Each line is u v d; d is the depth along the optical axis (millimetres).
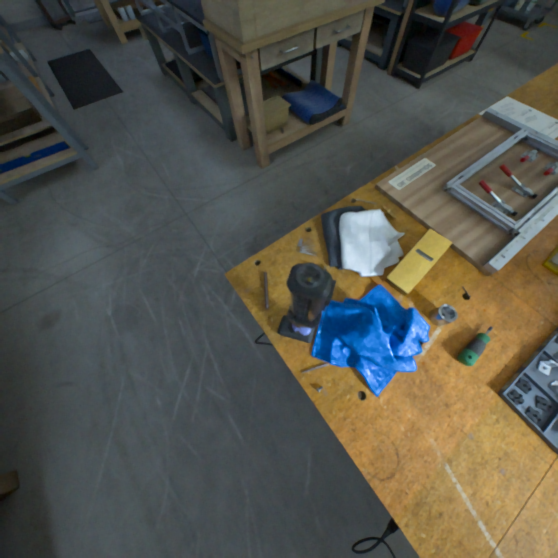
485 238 686
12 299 1627
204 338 1476
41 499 1144
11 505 1137
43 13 3721
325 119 2143
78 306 1592
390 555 1032
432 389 529
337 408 517
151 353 1442
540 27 3329
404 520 434
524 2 3394
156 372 1392
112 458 1211
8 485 1132
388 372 543
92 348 1464
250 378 1366
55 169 2221
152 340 1478
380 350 514
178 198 2017
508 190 767
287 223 1868
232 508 1113
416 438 489
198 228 1866
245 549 1051
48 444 1244
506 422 498
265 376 1369
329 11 1478
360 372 526
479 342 547
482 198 754
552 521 429
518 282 640
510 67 2859
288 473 1167
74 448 1234
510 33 3268
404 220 744
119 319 1544
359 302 590
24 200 2049
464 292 631
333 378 544
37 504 1136
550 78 1095
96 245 1815
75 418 1295
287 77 2613
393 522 506
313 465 1179
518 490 449
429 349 568
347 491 1131
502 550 414
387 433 494
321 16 1471
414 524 431
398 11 2423
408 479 460
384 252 659
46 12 3515
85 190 2086
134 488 1155
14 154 2024
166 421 1279
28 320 1556
